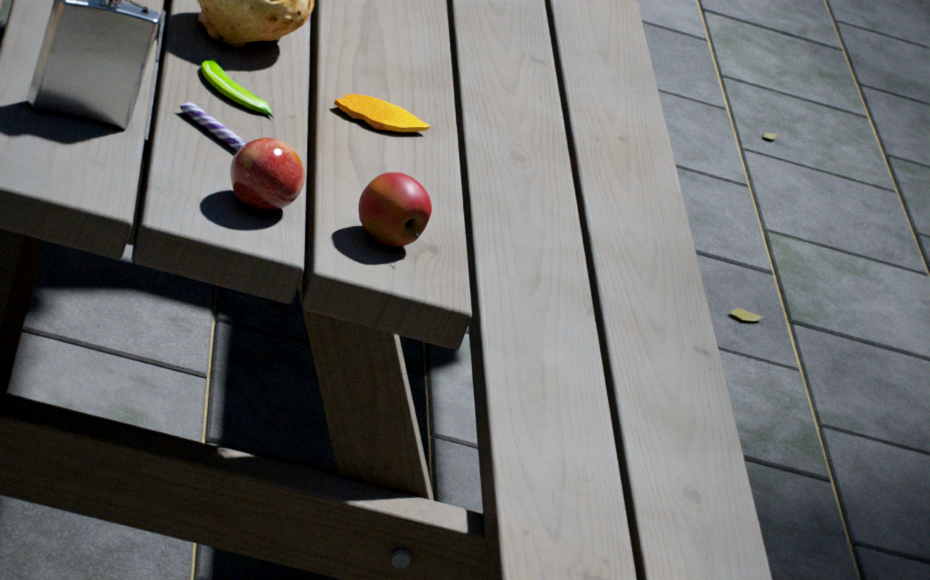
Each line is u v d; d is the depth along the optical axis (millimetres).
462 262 2432
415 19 2868
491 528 2679
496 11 3773
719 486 2854
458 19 3706
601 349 3063
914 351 4328
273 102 2589
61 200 2298
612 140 3524
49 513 3222
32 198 2291
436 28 2866
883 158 4980
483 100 3503
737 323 4219
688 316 3165
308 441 3536
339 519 2691
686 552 2721
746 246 4464
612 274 3196
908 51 5496
